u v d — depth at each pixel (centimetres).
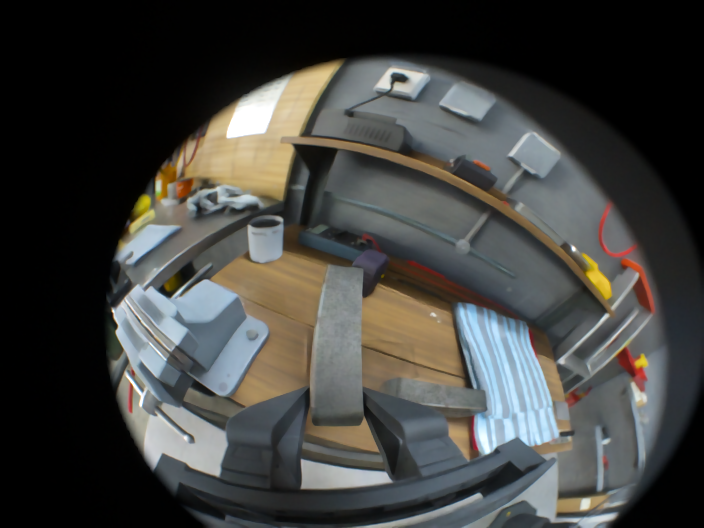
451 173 23.1
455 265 55.5
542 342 55.9
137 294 5.1
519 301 61.5
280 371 20.9
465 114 18.0
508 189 32.8
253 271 27.9
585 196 27.2
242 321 20.2
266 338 21.7
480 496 24.8
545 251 44.7
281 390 19.5
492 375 33.0
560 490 76.8
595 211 29.1
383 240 52.3
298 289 30.1
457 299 48.1
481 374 30.5
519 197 34.9
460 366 34.2
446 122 22.6
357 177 37.2
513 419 29.9
